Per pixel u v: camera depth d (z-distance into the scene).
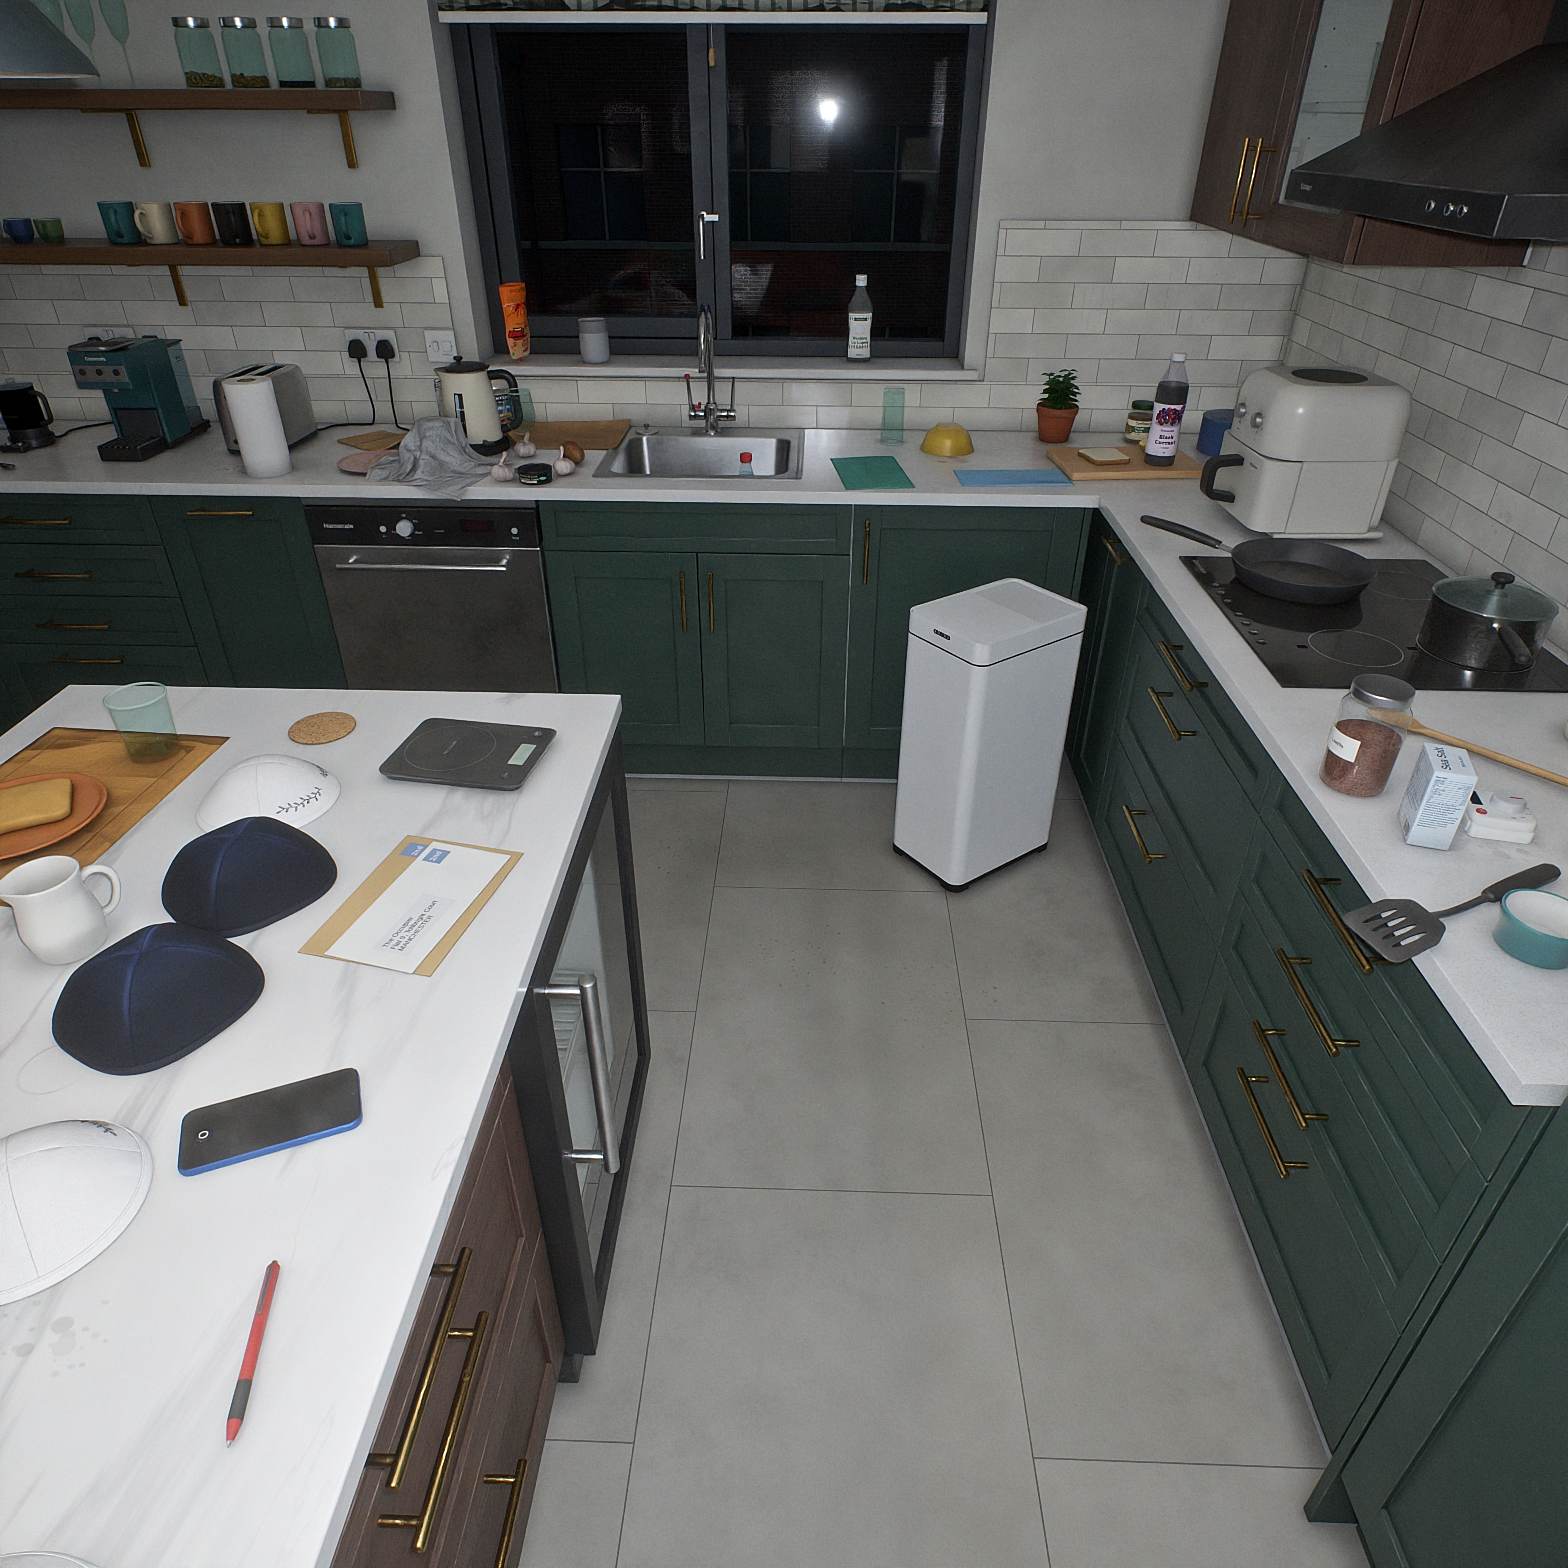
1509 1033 1.059
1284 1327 1.717
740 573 2.736
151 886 1.253
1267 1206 1.661
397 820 1.372
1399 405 2.124
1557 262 1.854
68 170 2.801
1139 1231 1.881
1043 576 2.721
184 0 2.592
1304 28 2.124
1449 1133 1.183
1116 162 2.711
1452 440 2.151
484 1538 1.194
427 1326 0.975
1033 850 2.821
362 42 2.627
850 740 2.996
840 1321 1.738
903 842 2.797
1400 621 1.909
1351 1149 1.409
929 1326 1.732
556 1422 1.603
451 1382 1.069
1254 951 1.728
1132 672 2.395
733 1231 1.878
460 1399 0.951
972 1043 2.260
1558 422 1.843
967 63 2.740
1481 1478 1.128
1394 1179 1.292
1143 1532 1.481
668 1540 1.471
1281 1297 1.589
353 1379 0.766
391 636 2.852
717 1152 2.021
